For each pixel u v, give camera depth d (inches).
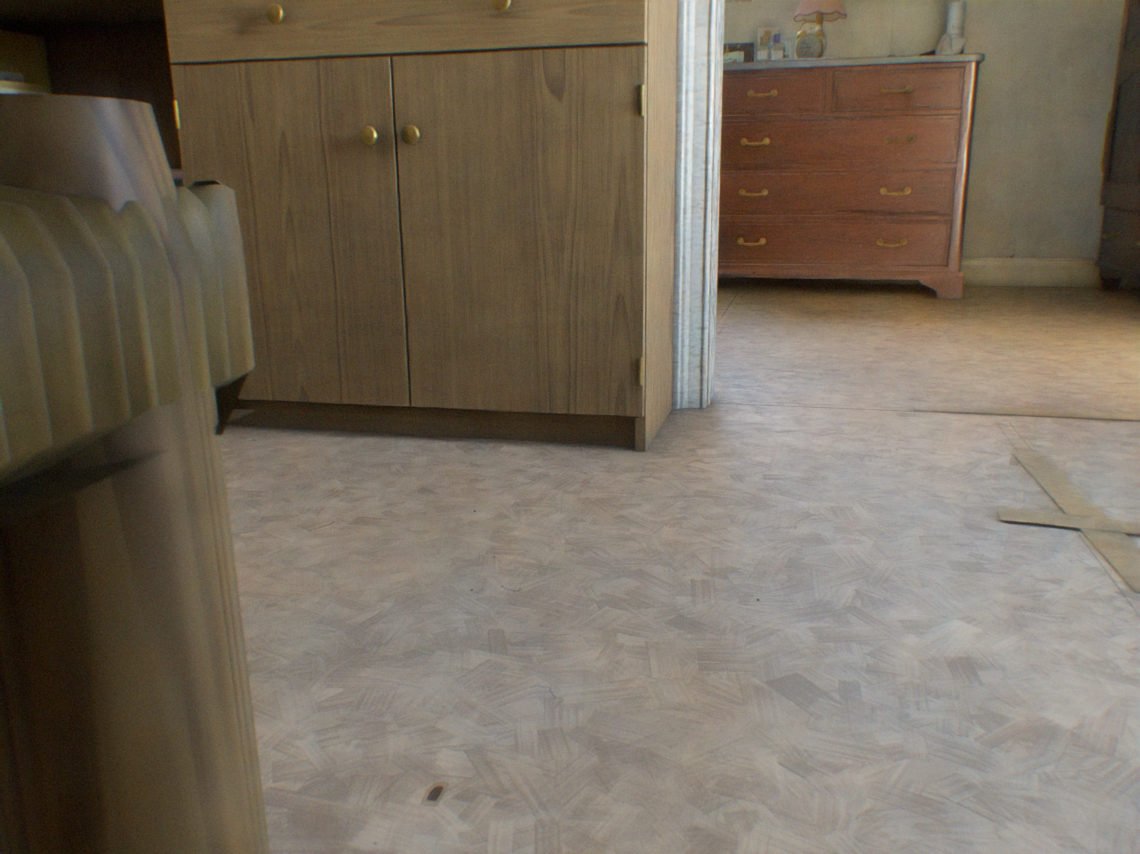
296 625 39.50
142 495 4.99
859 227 142.57
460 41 59.36
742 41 157.76
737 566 44.97
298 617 40.22
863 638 37.82
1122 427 68.81
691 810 27.64
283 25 61.72
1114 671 35.09
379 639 38.20
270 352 67.90
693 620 39.53
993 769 29.39
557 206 60.53
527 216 61.14
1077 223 152.99
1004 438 66.29
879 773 29.26
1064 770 29.30
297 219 64.87
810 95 139.60
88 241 4.38
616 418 65.16
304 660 36.59
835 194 142.19
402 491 56.44
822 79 138.83
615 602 41.30
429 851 26.08
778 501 53.93
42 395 4.08
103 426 4.52
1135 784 28.59
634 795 28.35
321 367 67.25
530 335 63.09
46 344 4.16
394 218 63.25
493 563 45.66
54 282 4.13
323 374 67.36
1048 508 52.30
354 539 48.94
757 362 94.62
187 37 63.45
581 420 65.79
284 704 33.52
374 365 66.26
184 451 5.18
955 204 138.74
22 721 5.05
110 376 4.47
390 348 65.66
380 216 63.44
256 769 6.12
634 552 46.80
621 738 31.24
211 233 5.36
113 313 4.46
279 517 52.29
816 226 143.95
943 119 136.33
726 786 28.72
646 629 38.79
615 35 57.15
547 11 57.71
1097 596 41.33
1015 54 149.10
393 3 59.74
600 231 60.30
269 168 64.42
